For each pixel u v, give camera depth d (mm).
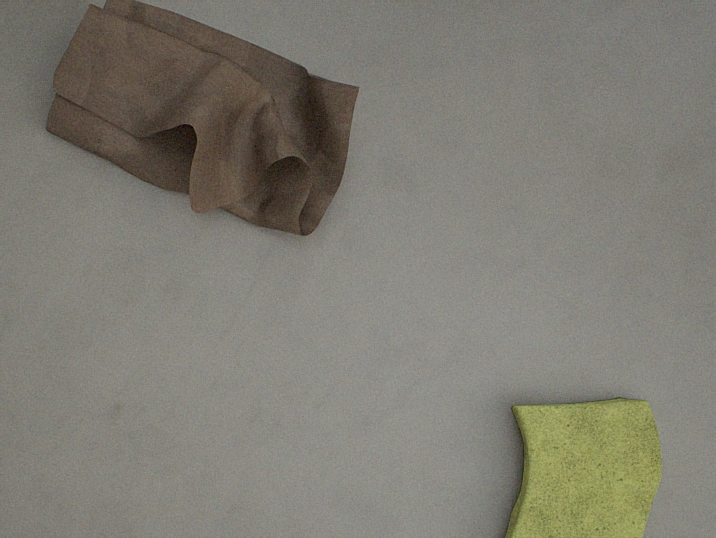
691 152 786
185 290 782
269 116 769
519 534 748
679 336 780
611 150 786
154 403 778
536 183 785
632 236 784
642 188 785
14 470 776
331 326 781
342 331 781
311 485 776
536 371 779
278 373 779
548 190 785
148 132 771
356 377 779
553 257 783
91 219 785
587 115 788
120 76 769
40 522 775
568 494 749
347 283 782
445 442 777
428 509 775
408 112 788
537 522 748
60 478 776
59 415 778
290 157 770
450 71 789
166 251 783
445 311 781
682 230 784
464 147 787
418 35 790
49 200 785
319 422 778
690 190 785
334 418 778
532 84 789
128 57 769
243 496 775
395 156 786
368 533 774
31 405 779
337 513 775
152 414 778
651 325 781
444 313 781
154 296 782
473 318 781
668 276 782
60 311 782
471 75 789
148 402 779
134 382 779
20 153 787
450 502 775
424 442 777
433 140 787
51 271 783
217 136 753
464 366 779
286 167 772
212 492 776
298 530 774
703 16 791
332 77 789
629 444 750
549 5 791
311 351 780
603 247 783
